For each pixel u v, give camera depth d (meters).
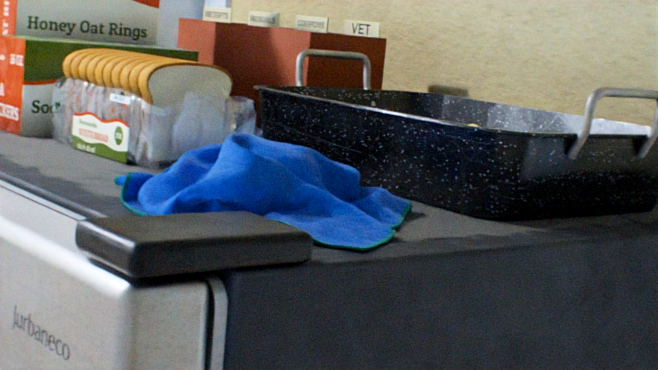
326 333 0.747
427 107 1.402
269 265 0.708
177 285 0.668
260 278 0.702
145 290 0.653
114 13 1.430
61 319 0.708
